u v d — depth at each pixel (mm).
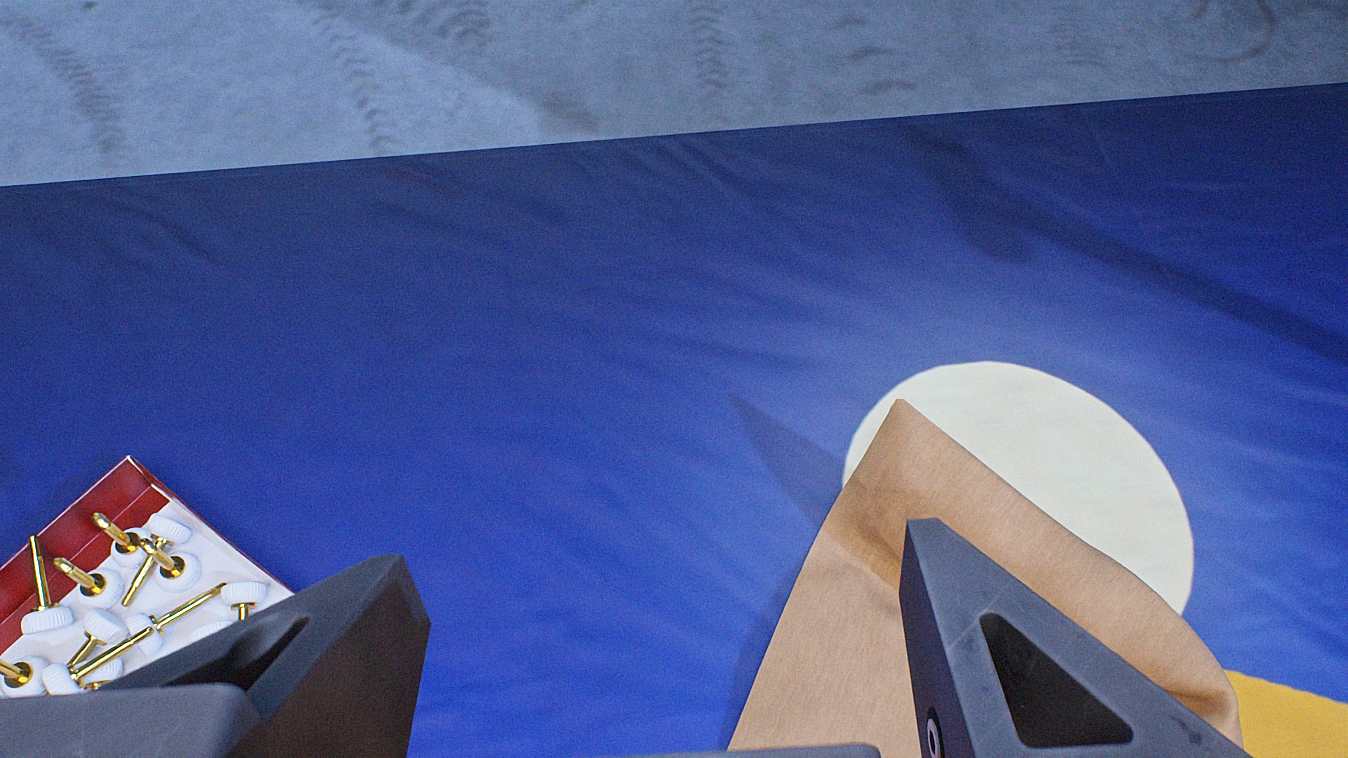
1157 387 643
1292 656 552
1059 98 1813
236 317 640
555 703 521
